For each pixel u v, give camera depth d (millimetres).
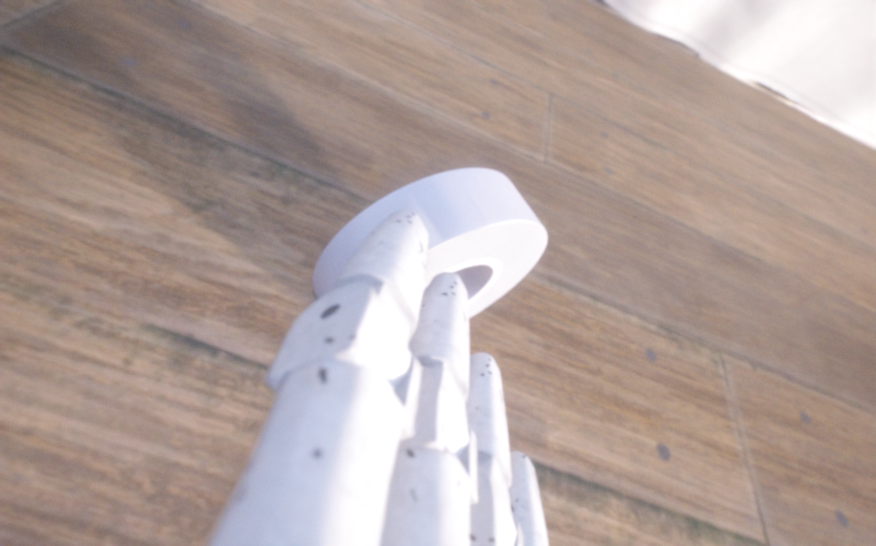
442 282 95
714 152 363
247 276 155
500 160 251
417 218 85
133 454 115
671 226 273
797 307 268
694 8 492
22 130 158
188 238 156
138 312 136
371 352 52
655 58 453
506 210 112
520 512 86
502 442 83
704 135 377
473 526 66
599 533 145
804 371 234
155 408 123
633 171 297
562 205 246
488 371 97
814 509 182
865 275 327
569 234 233
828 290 294
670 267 247
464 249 111
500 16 375
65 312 129
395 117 240
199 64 211
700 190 315
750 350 228
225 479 119
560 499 147
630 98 368
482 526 65
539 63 346
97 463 111
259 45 235
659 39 497
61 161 156
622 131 327
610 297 215
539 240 132
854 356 259
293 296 157
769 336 241
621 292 220
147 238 151
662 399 188
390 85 256
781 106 509
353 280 62
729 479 176
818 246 328
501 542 70
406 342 62
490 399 89
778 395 216
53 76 177
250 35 238
